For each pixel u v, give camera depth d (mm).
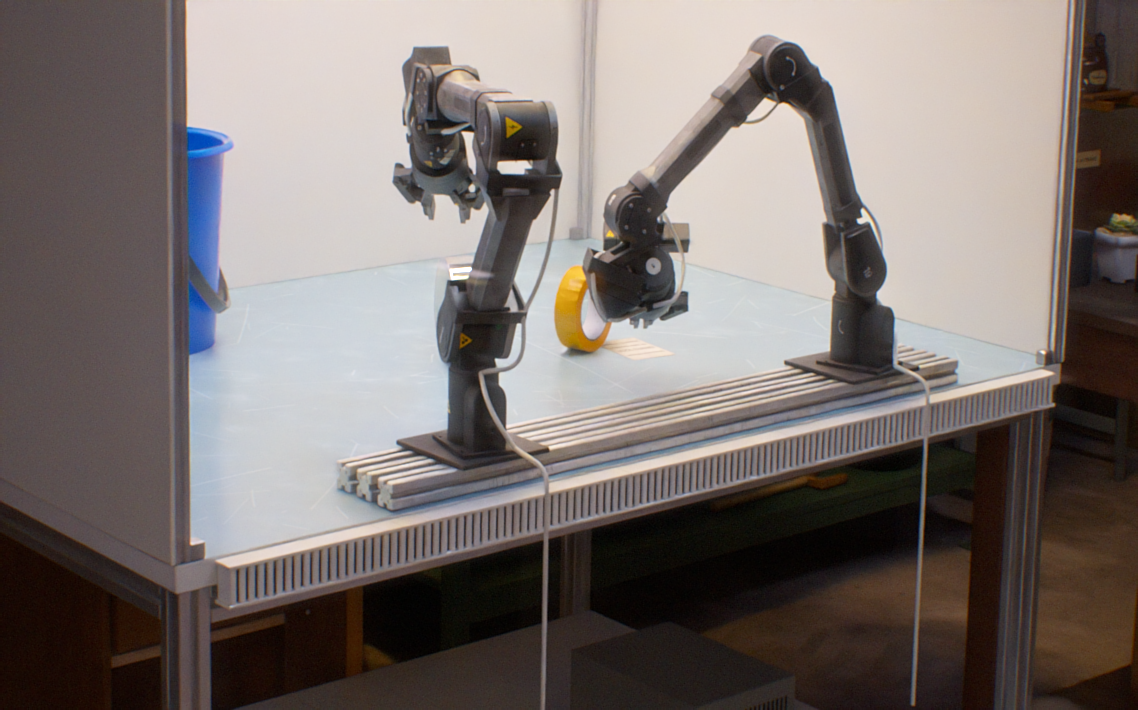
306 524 2868
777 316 3954
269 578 2766
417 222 4273
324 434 3231
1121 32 6655
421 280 4139
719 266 4267
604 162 4470
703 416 3243
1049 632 5322
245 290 4031
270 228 4073
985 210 3797
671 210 4346
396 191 4233
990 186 3784
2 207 2928
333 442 3196
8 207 2916
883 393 3474
